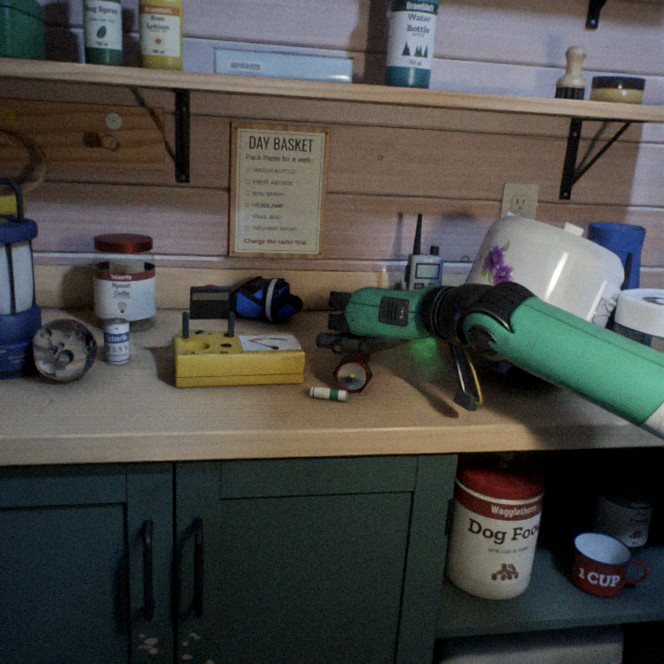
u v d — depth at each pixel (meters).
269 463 0.829
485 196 1.299
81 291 1.201
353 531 0.887
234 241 1.230
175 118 1.161
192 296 0.920
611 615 1.033
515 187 1.297
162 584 0.852
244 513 0.851
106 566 0.839
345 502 0.872
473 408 0.818
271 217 1.228
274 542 0.871
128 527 0.821
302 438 0.806
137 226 1.203
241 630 0.902
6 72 0.889
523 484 1.005
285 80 0.952
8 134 1.088
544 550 1.179
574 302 0.904
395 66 1.070
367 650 0.949
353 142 1.226
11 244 0.864
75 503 0.800
